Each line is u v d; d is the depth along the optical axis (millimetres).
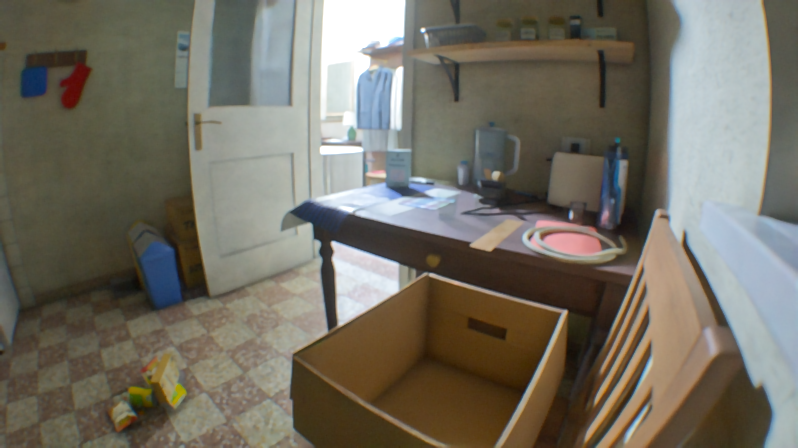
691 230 353
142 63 1615
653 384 188
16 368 616
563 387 1106
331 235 1077
